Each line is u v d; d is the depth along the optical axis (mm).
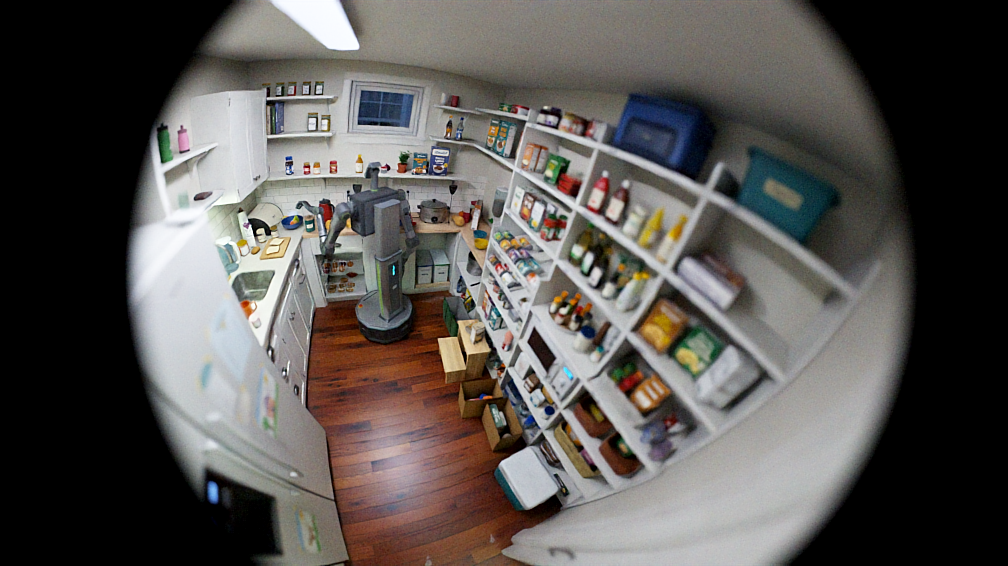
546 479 1288
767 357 521
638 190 1217
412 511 1113
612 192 1261
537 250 1868
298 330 1530
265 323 990
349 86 1556
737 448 429
